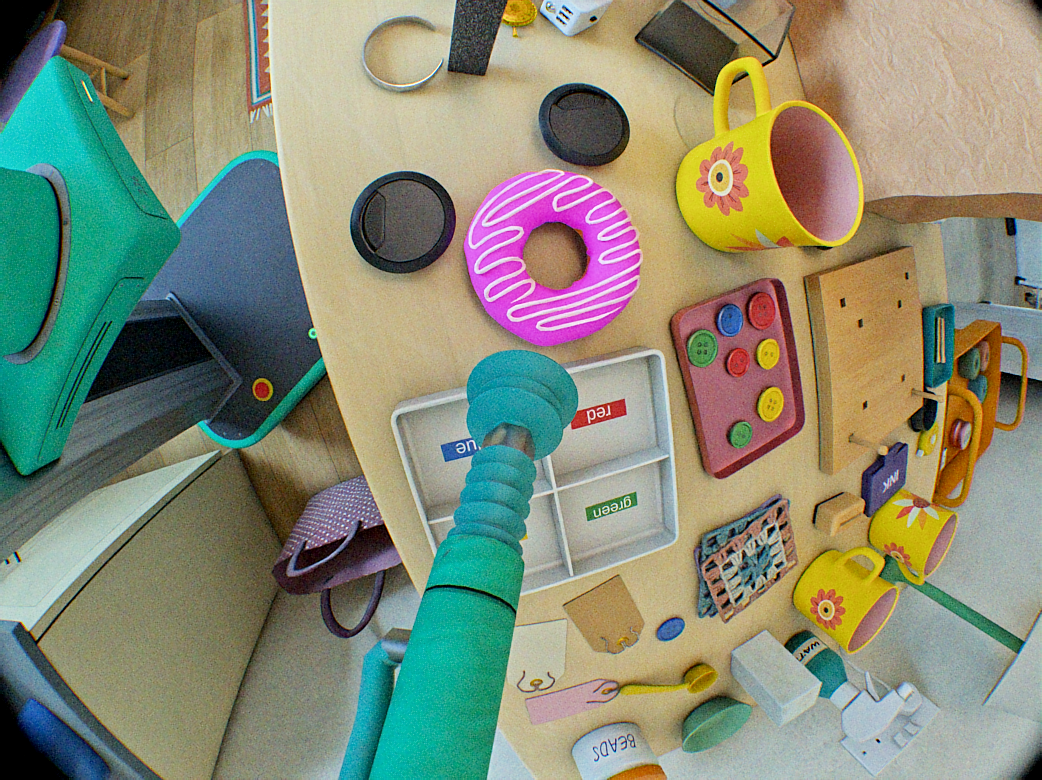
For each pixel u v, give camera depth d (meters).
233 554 0.805
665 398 0.271
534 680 0.321
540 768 0.361
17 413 0.164
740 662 0.366
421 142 0.227
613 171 0.258
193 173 0.820
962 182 0.168
